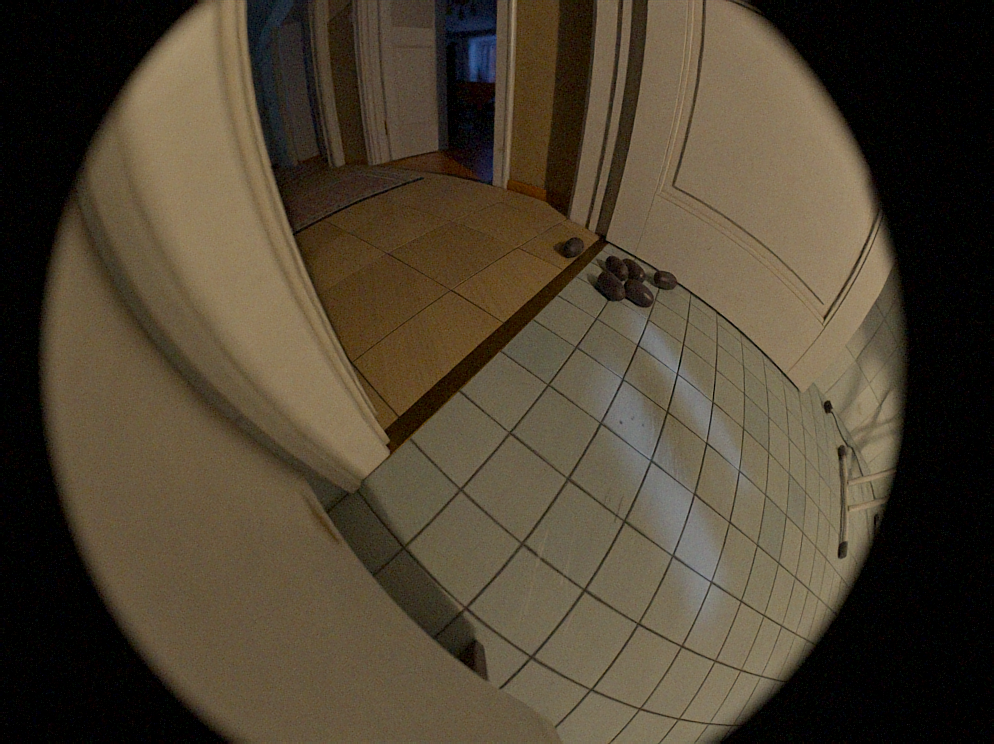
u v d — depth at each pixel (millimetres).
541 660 174
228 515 71
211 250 80
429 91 1291
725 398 377
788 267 299
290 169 2302
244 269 101
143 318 60
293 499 154
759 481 261
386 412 376
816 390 357
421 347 453
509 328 478
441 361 435
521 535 274
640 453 332
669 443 335
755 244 361
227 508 73
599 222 735
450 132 1776
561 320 496
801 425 303
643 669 137
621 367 427
